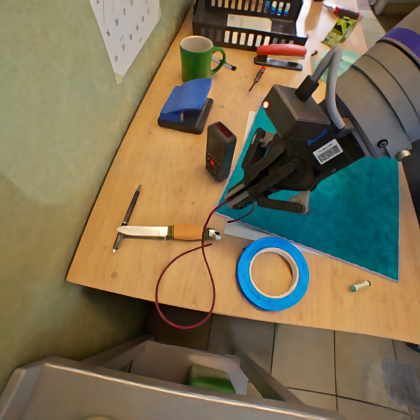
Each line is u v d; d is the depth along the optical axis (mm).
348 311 350
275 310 348
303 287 346
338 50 137
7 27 200
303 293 342
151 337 877
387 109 168
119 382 303
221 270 371
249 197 294
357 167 474
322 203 430
